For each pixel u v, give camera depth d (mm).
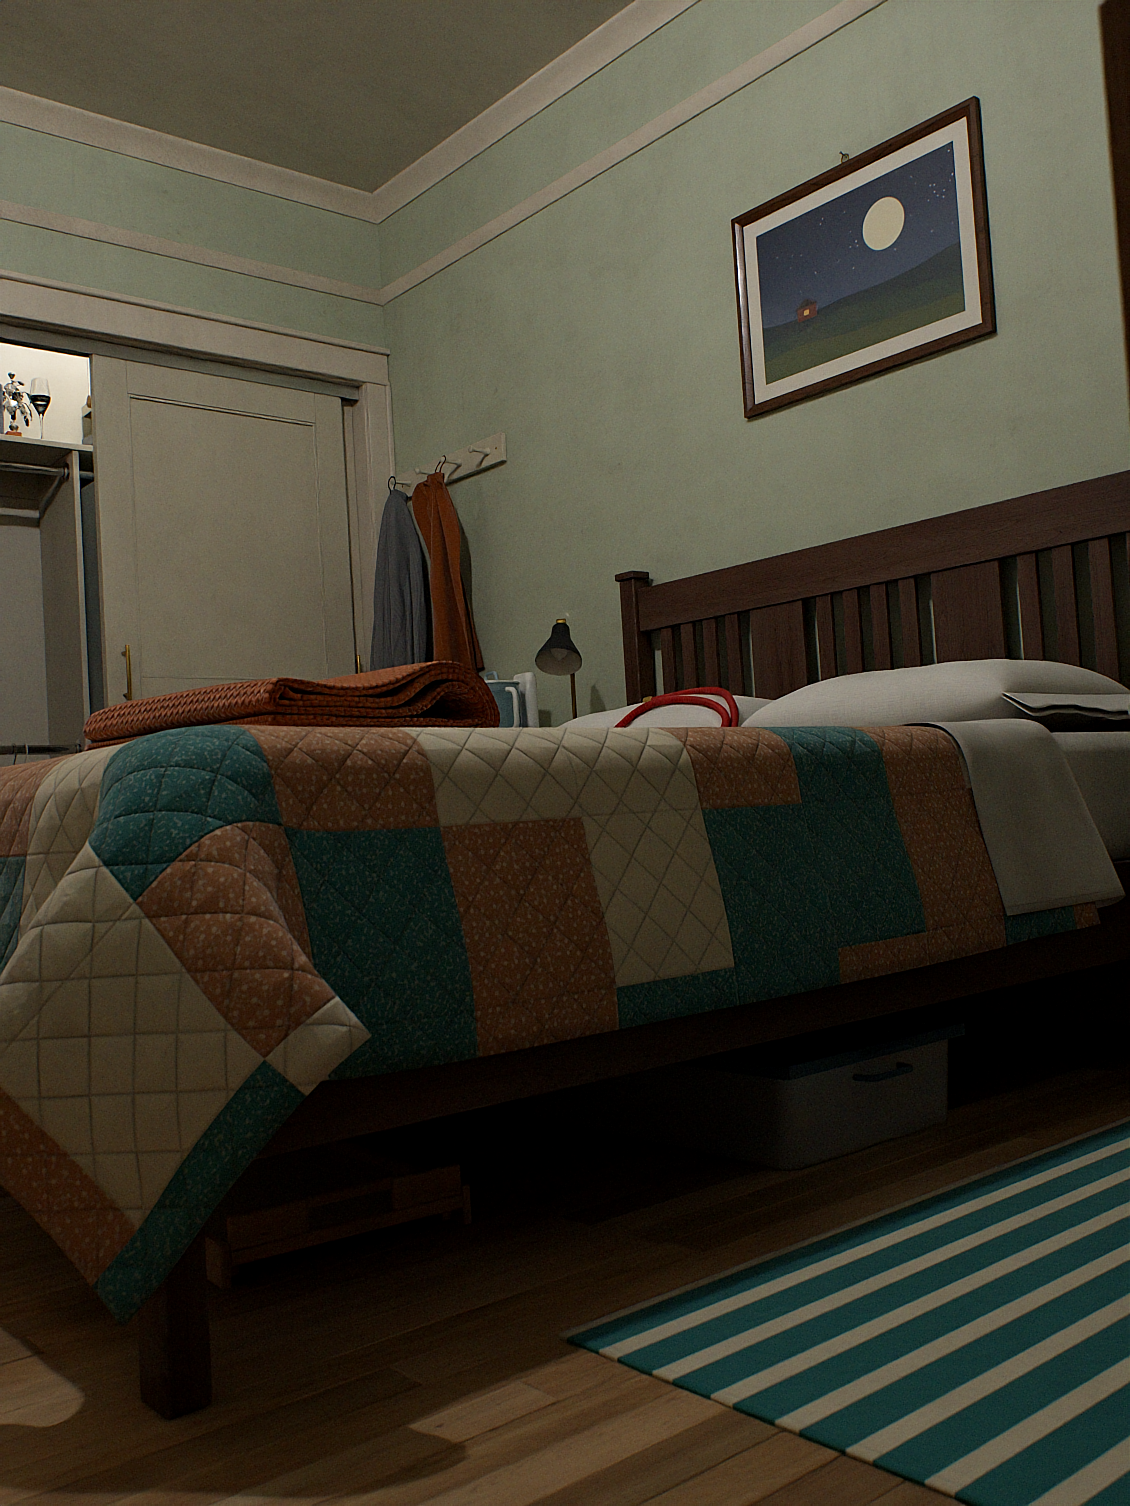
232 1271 1494
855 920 1744
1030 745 2135
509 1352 1247
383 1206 1628
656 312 3738
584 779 1523
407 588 4524
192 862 1175
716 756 1672
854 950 1734
